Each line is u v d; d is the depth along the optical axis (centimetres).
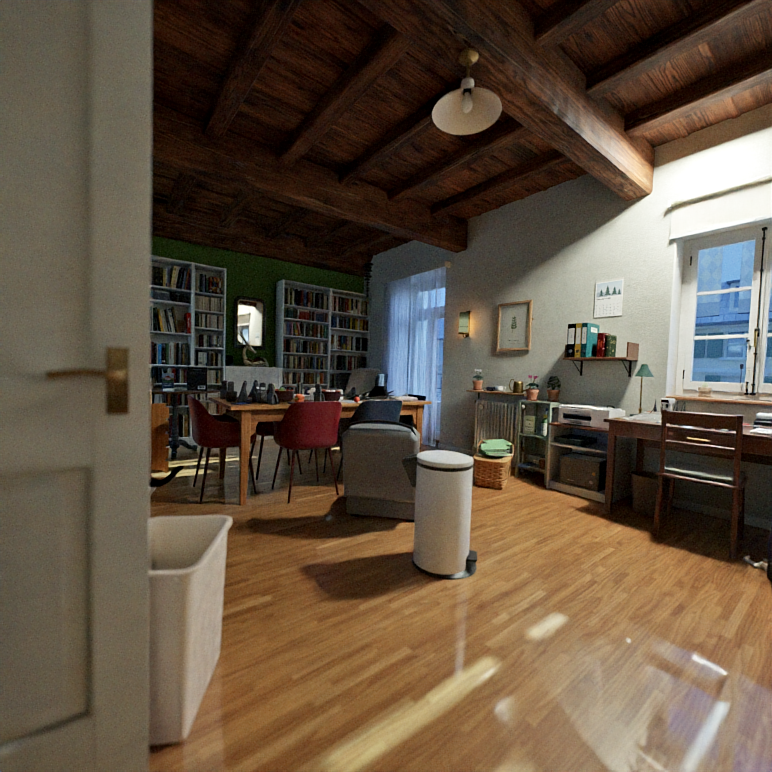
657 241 322.7
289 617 157.6
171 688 101.9
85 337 81.5
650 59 221.7
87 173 80.0
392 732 108.7
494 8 188.7
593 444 345.2
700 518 287.4
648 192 323.8
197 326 488.2
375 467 246.9
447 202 428.3
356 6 207.3
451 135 314.5
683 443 238.1
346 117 298.4
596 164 284.1
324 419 299.4
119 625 87.2
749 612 171.1
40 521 78.0
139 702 90.5
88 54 78.9
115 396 84.0
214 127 296.1
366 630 151.1
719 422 224.0
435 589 181.4
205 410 286.1
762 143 272.0
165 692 101.8
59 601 80.6
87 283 80.9
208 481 340.6
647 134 307.2
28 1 73.0
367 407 320.0
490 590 182.1
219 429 291.5
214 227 501.0
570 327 355.5
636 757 103.7
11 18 71.7
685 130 299.4
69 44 77.2
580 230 373.7
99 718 85.7
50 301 77.2
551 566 207.1
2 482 74.8
